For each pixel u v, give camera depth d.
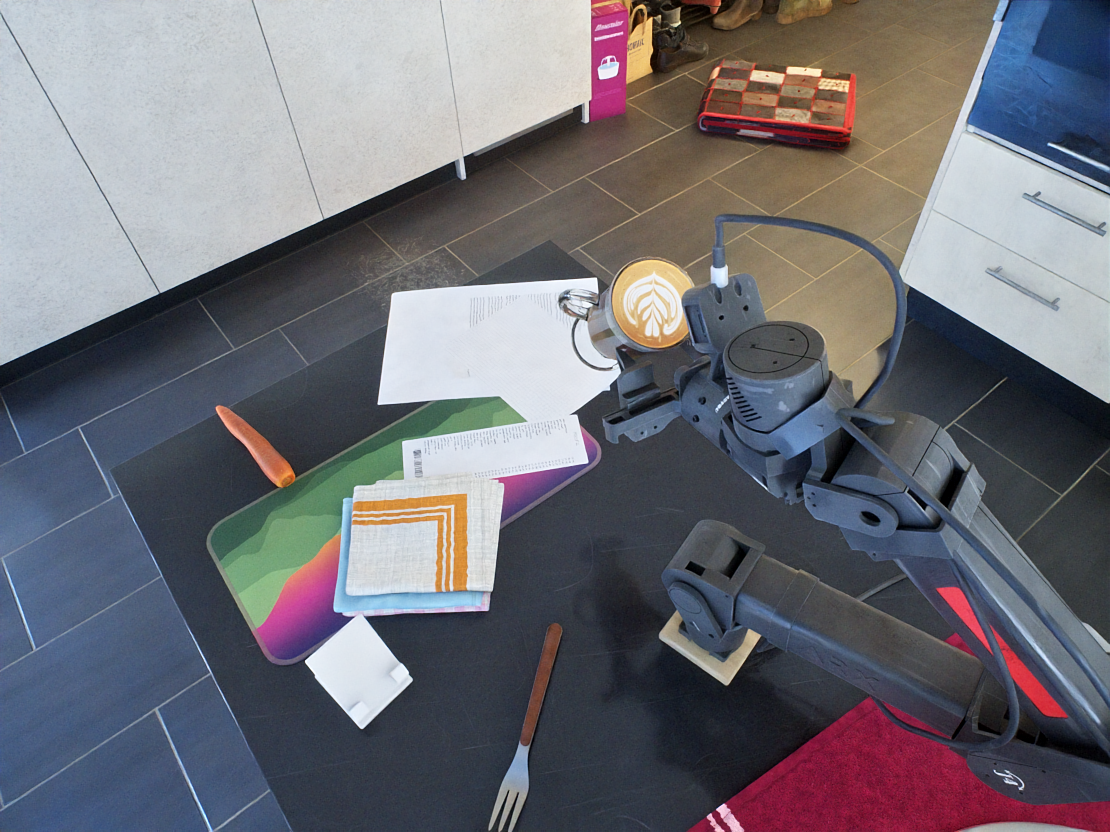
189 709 1.654
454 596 0.796
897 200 2.692
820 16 3.607
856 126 3.000
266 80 2.185
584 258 2.556
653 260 0.624
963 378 2.163
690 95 3.194
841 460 0.502
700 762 0.701
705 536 0.686
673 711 0.731
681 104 3.151
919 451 0.462
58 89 1.884
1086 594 1.743
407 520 0.859
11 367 2.273
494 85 2.681
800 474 0.520
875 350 2.244
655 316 0.621
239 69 2.121
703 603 0.666
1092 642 0.497
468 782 0.698
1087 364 1.887
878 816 0.664
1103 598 1.735
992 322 2.038
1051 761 0.502
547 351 1.036
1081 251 1.762
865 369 2.198
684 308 0.536
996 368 2.176
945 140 2.916
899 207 2.666
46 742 1.621
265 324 2.411
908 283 2.191
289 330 2.390
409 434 0.953
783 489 0.519
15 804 1.545
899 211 2.652
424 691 0.752
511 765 0.700
